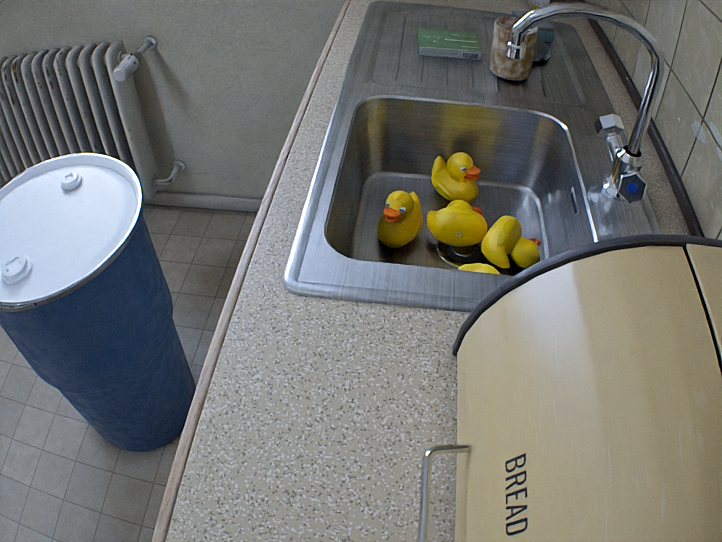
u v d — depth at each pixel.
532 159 0.905
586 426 0.334
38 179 1.001
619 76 0.963
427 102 0.864
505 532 0.336
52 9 1.378
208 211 1.950
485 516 0.363
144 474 1.291
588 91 0.904
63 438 1.339
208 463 0.465
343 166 0.756
